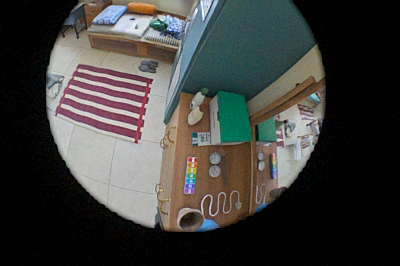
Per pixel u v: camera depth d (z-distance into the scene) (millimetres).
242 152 639
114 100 1402
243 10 319
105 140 1144
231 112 591
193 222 345
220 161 582
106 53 1705
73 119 1095
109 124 1242
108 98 1387
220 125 565
